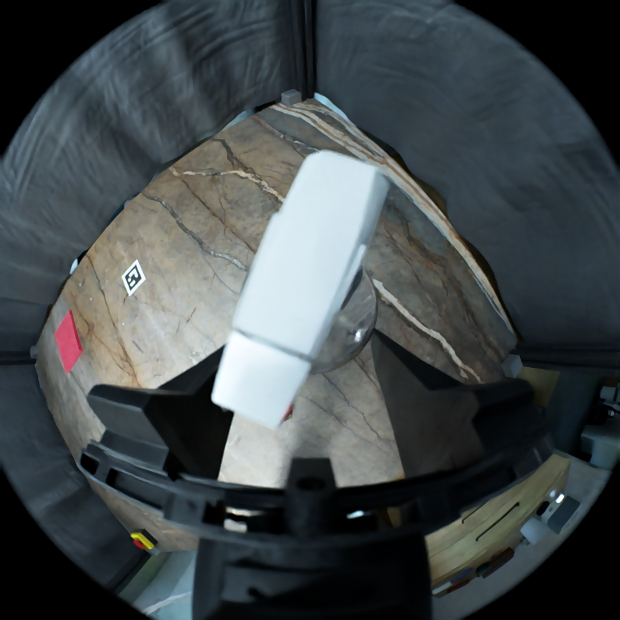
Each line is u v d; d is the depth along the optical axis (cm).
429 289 43.6
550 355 28.0
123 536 35.5
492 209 31.1
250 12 14.6
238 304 44.4
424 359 42.6
